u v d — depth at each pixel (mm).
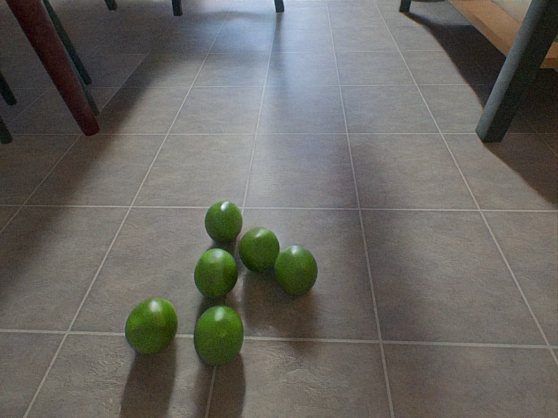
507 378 380
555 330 417
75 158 698
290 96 856
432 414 358
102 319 445
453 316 433
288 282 421
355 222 551
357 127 747
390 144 699
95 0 1553
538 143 686
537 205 565
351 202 584
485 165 642
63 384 390
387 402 367
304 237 532
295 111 804
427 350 404
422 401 367
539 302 443
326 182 622
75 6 1493
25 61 1070
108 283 484
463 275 475
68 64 658
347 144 704
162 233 547
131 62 1039
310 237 532
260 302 456
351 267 490
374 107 806
